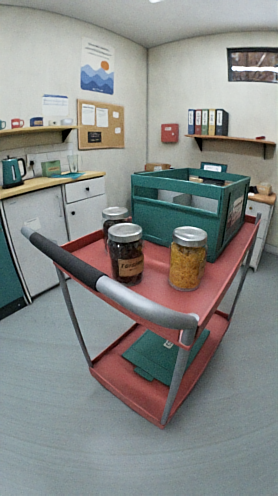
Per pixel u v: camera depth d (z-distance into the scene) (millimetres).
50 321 1280
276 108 1554
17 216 1188
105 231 555
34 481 333
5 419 586
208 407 756
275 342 1068
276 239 2092
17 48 977
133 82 2167
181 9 1112
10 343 1048
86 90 1727
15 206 1157
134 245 439
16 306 1316
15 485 274
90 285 245
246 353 1033
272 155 1801
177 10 1138
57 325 1254
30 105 1352
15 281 1256
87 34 1388
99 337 1192
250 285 1652
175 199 564
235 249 604
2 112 1181
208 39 1584
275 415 628
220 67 1702
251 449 498
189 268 404
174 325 209
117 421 704
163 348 903
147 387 723
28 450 475
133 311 209
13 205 1143
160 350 892
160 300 405
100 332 1230
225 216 524
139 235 412
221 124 1814
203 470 453
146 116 2577
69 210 1502
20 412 651
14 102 1225
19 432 548
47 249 313
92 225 1739
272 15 830
